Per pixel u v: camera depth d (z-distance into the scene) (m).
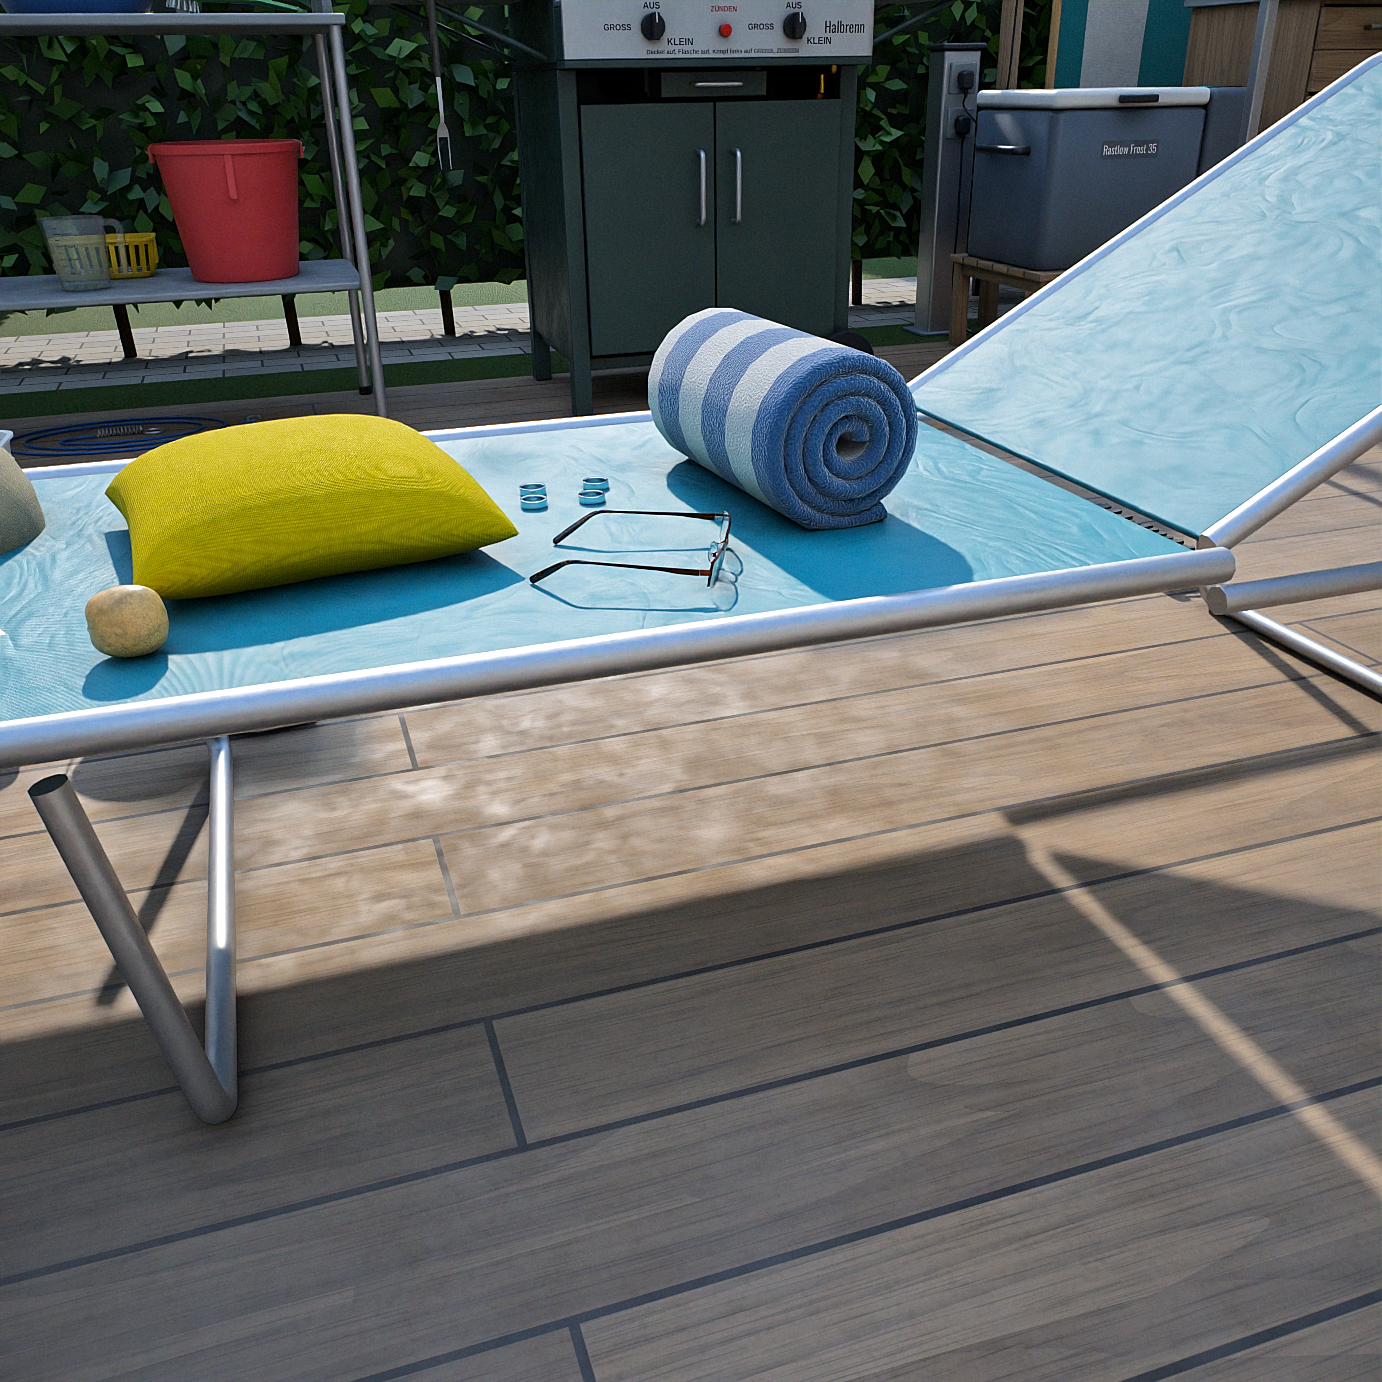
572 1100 0.930
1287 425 1.058
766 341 1.071
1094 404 1.236
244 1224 0.833
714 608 0.898
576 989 1.044
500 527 0.971
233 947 1.073
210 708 0.759
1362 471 2.356
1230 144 3.126
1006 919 1.121
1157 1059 0.959
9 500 1.038
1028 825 1.262
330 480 0.934
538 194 2.875
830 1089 0.936
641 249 2.714
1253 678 1.559
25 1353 0.751
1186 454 1.100
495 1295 0.781
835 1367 0.734
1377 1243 0.806
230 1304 0.779
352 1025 1.009
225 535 0.891
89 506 1.144
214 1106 0.876
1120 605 1.780
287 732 1.470
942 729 1.450
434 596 0.928
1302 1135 0.888
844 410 1.002
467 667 0.803
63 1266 0.806
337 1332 0.760
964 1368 0.732
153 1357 0.747
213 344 3.725
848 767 1.374
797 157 2.740
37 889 1.188
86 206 3.162
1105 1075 0.945
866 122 3.699
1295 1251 0.801
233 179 2.496
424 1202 0.847
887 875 1.186
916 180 3.862
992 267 3.263
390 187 3.434
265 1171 0.874
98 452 2.613
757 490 1.057
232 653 0.840
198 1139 0.902
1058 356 1.343
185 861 1.227
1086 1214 0.830
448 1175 0.868
